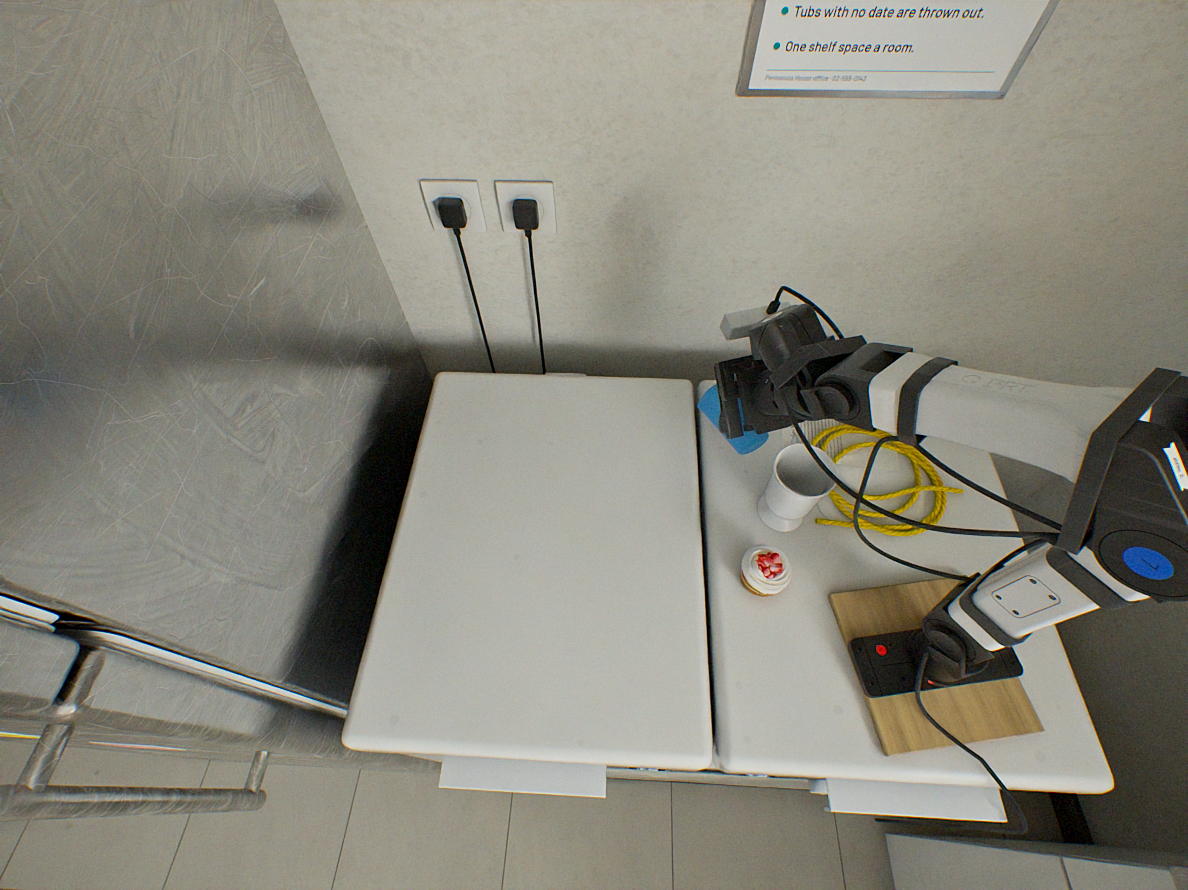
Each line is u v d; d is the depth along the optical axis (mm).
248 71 543
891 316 987
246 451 560
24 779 400
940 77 658
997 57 638
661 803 1390
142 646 460
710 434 901
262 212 571
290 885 1314
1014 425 425
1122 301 932
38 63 350
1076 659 1329
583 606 756
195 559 497
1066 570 444
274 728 625
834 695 692
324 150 684
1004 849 888
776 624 739
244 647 568
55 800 413
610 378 968
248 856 1345
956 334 1015
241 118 535
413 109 727
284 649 638
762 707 686
